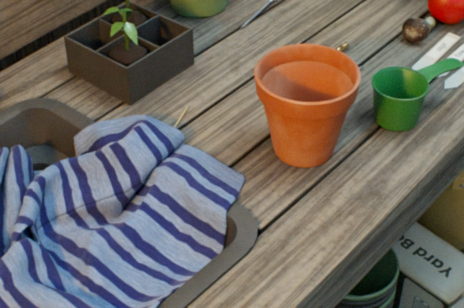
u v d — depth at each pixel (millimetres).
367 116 983
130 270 845
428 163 919
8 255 808
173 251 871
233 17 1154
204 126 971
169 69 1032
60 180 900
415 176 903
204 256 866
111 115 989
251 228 840
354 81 882
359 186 892
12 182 893
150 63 999
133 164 887
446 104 1001
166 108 998
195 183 881
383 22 1144
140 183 893
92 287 816
